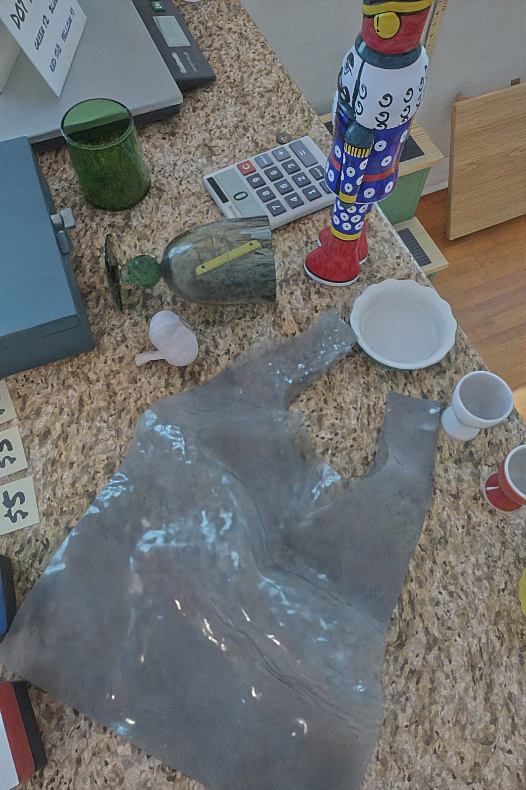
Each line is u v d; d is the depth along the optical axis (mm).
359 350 557
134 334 562
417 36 366
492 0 1318
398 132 423
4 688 383
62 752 406
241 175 638
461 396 497
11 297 500
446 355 555
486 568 466
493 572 465
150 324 516
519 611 452
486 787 400
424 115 1562
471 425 472
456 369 549
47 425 518
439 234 1779
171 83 670
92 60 687
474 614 450
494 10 1345
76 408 526
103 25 717
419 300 564
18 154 578
